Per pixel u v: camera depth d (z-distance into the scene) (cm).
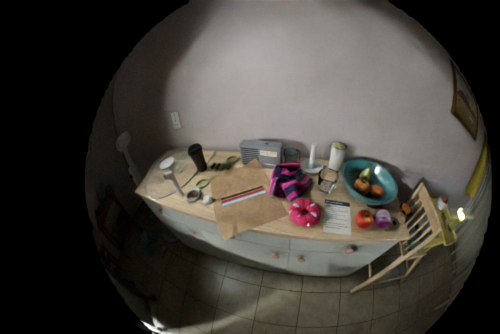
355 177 67.3
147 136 80.5
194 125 73.1
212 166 70.8
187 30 29.2
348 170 66.6
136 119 67.9
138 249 93.9
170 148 87.3
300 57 46.0
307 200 54.1
